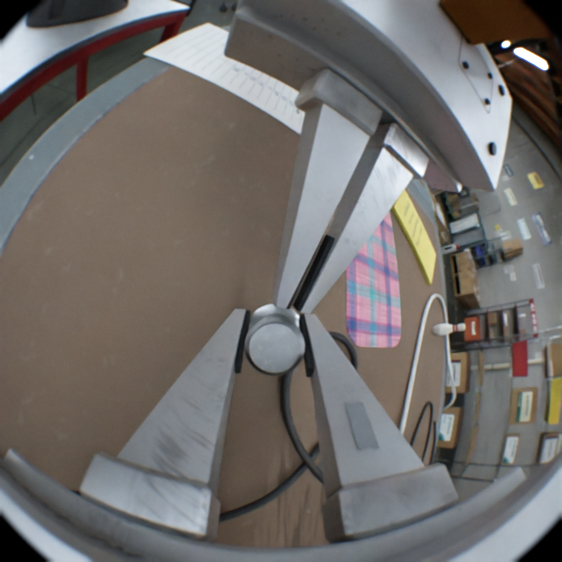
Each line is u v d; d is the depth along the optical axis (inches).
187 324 5.64
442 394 15.72
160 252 5.59
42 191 3.62
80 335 3.92
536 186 127.09
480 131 2.08
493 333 144.36
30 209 3.38
